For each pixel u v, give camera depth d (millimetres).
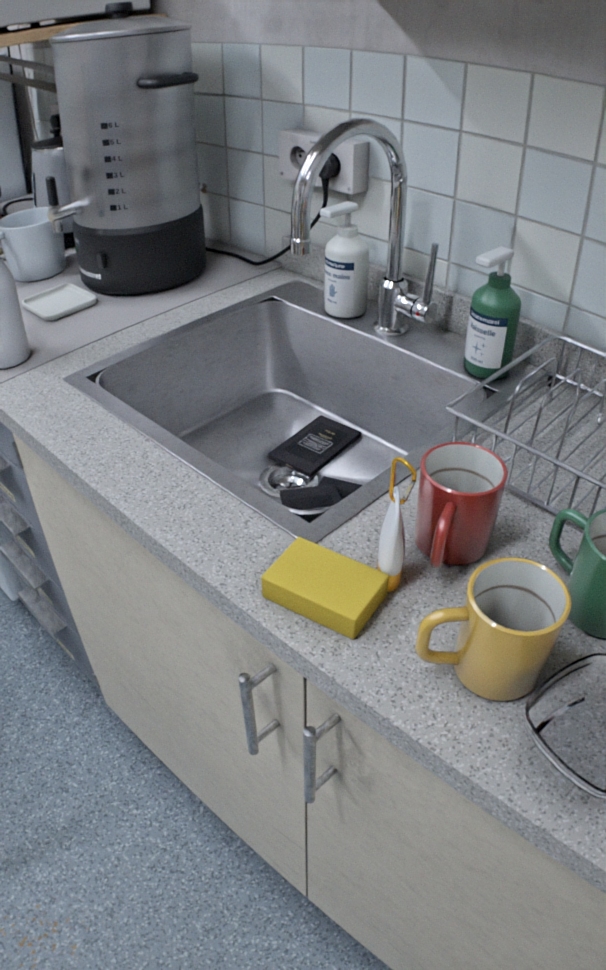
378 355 1024
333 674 564
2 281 886
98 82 911
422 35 833
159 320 1070
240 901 1190
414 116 910
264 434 1111
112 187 1019
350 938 1133
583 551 563
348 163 990
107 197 1031
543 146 802
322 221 1135
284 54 1003
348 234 991
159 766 1421
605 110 721
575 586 583
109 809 1334
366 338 1026
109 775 1397
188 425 1113
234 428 1124
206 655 818
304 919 1163
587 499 736
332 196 1092
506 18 741
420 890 731
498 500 620
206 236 1373
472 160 885
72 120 965
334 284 1031
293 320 1119
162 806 1346
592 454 801
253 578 648
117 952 1095
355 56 920
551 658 572
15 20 947
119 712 1374
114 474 768
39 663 1624
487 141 854
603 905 485
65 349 1002
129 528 726
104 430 835
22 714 1506
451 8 782
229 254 1282
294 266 1212
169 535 692
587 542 554
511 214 888
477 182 897
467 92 834
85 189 1034
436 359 967
